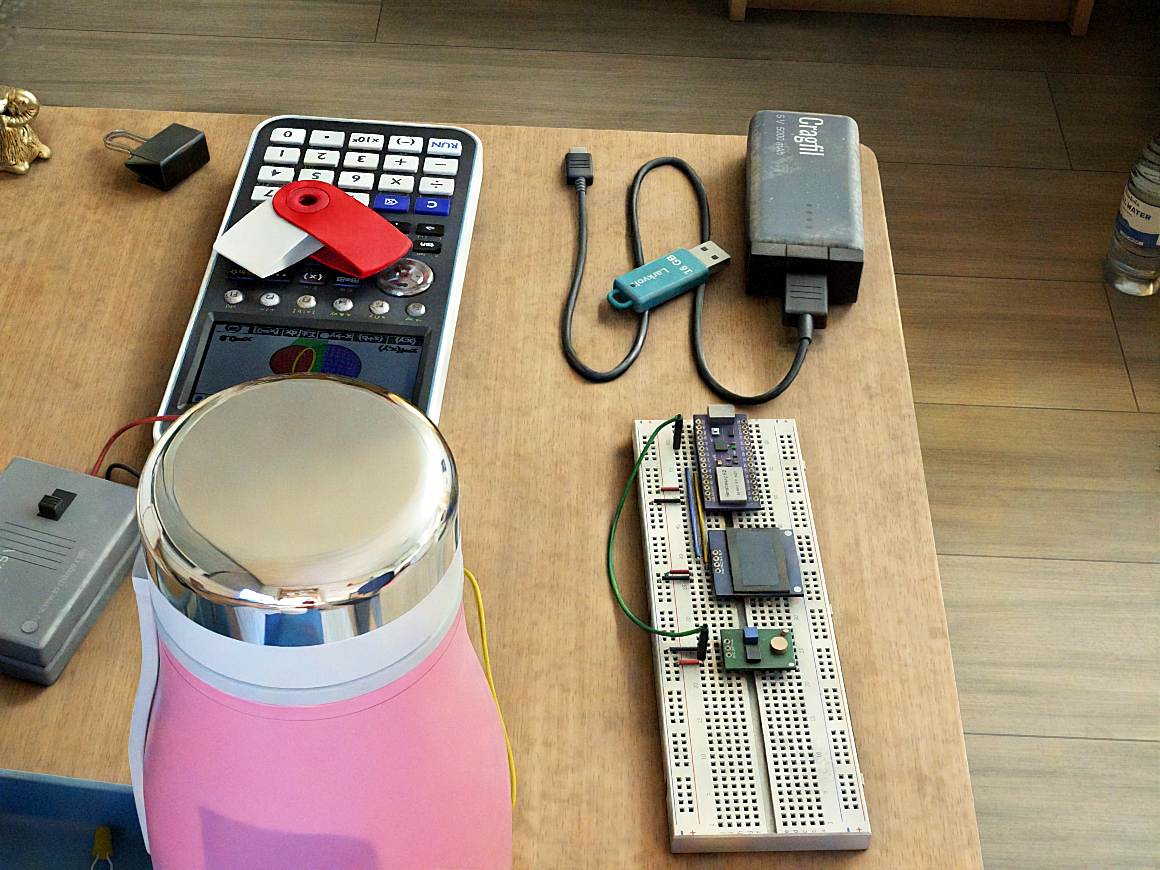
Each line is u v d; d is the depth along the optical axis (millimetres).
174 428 314
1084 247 1925
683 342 671
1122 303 1863
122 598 576
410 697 319
